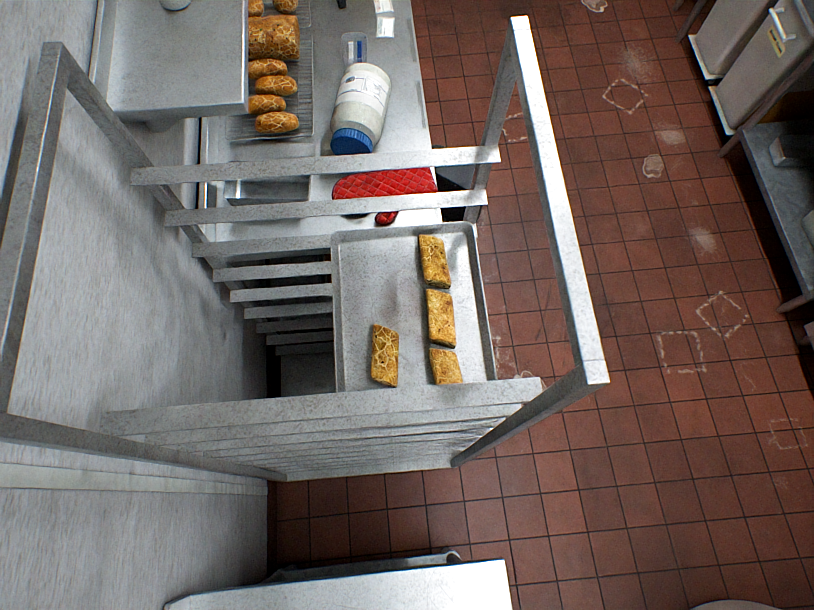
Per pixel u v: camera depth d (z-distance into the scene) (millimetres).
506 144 2605
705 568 1927
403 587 1105
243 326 1761
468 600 1096
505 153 2586
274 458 1282
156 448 874
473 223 1196
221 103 938
